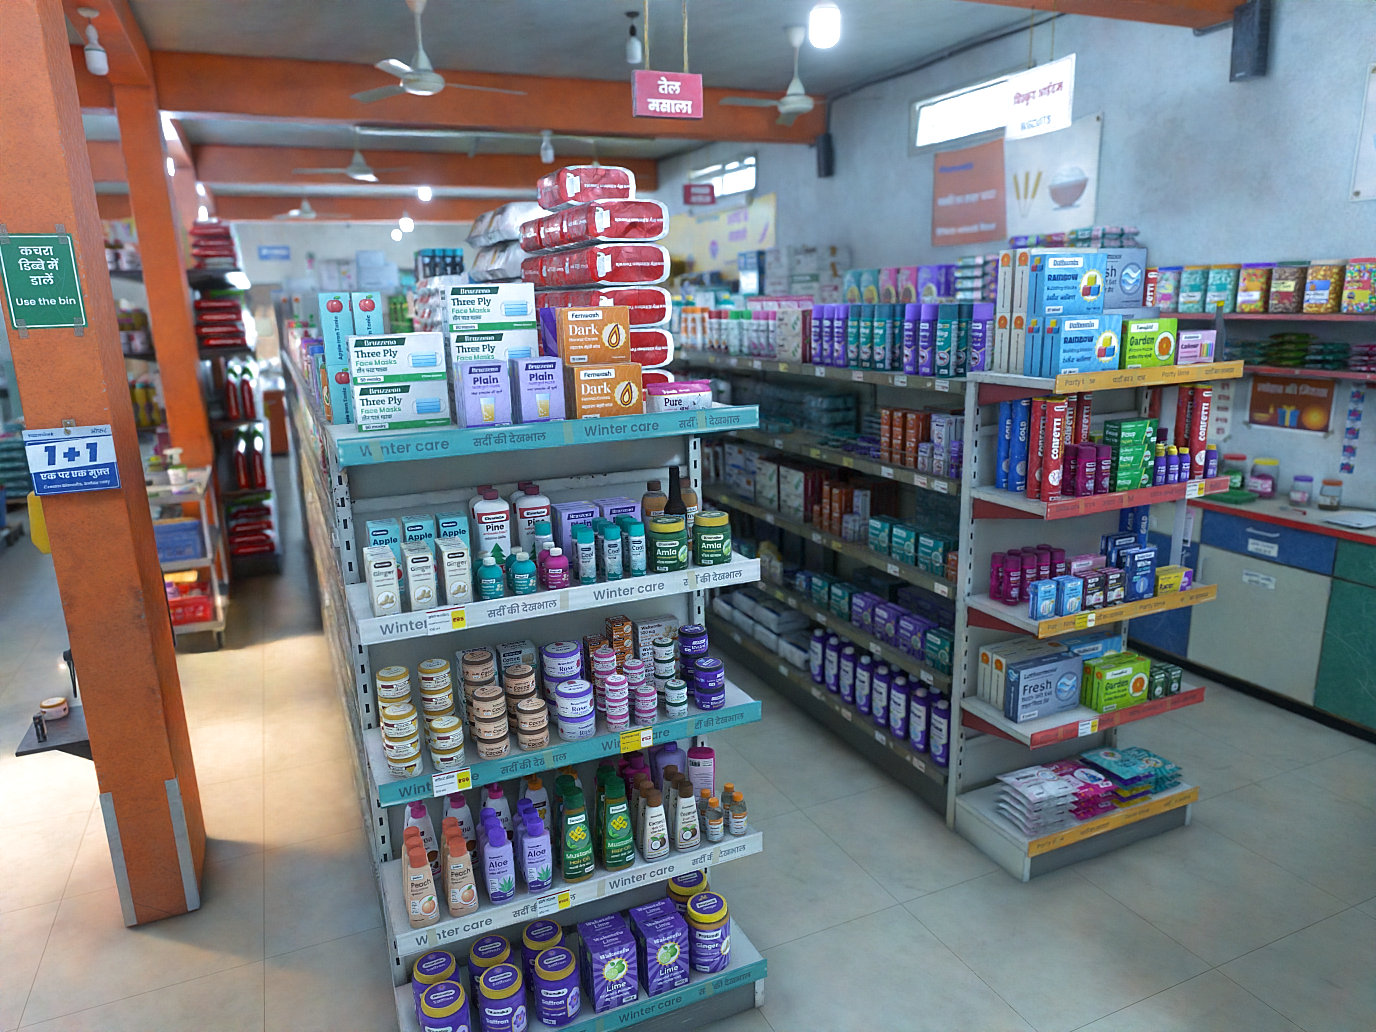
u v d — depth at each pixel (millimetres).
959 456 3057
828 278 7041
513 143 9028
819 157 7191
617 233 2278
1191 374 2754
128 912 2827
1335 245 3949
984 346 2931
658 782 2473
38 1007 2529
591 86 6460
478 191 12901
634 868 2203
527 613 1956
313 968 2645
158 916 2868
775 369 3951
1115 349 2647
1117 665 2953
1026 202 5472
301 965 2658
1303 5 3948
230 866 3140
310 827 3359
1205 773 3546
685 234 9835
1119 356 2684
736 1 4841
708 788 2403
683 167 9694
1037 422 2671
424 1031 2105
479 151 9451
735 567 2139
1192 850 3071
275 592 6135
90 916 2902
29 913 2926
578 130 6523
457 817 2203
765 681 4477
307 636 5301
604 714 2194
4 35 2276
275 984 2587
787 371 3861
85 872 3131
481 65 6001
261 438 7255
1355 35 3781
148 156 5329
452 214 13666
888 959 2612
